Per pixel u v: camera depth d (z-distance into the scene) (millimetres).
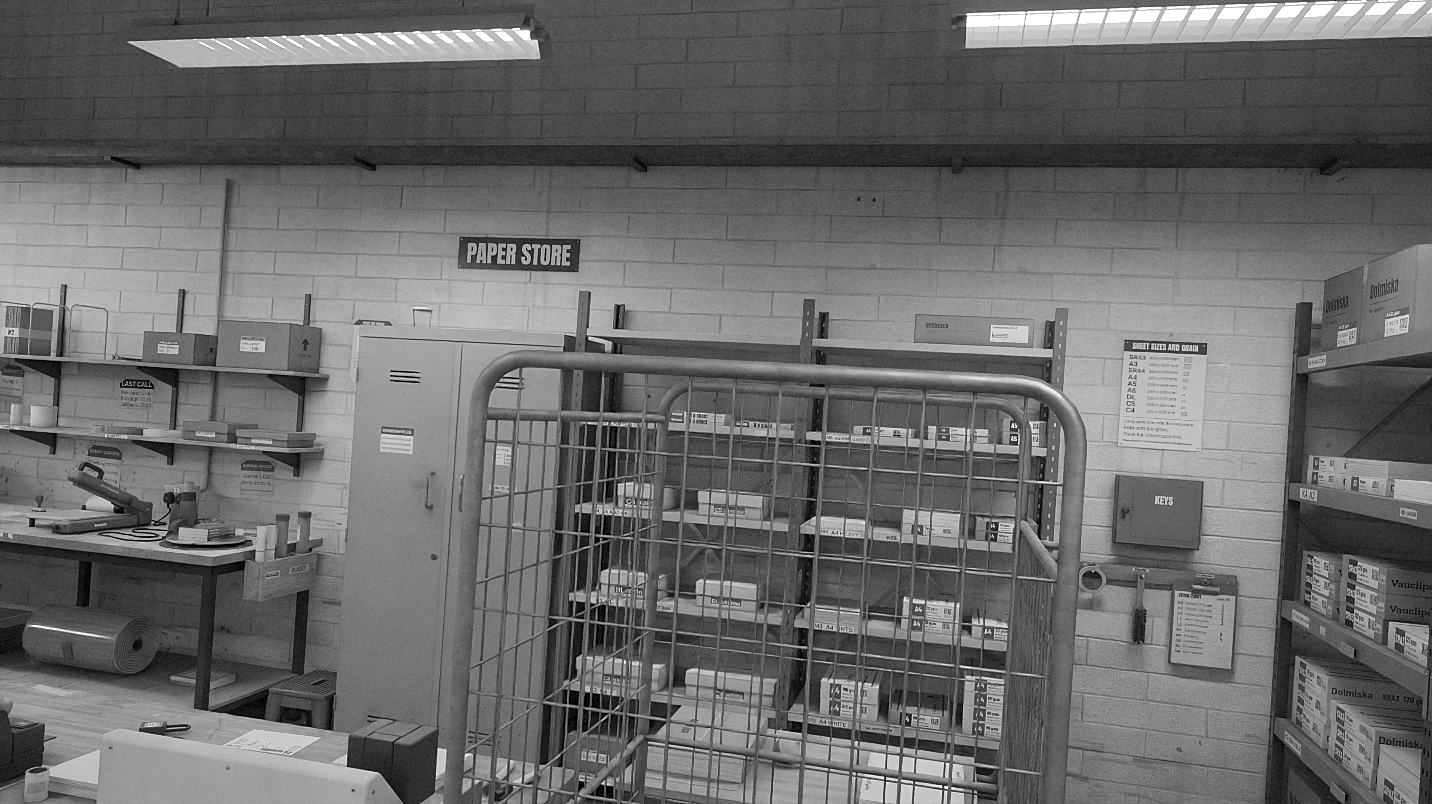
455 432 3959
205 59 3549
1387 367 3608
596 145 4183
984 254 3957
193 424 4556
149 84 4945
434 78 4563
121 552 4025
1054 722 999
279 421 4727
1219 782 3716
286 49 3487
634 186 4319
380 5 4638
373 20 3192
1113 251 3843
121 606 4926
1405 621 2828
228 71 4835
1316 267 3670
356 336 4634
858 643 1056
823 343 3635
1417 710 3107
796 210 4144
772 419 4152
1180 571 3745
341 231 4668
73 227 5041
